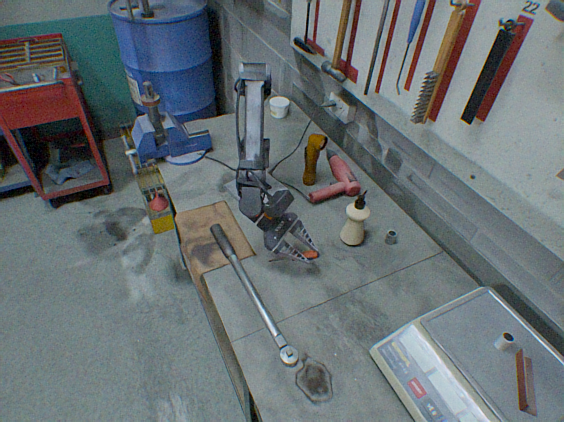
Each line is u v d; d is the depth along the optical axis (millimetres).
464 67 834
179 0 2279
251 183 961
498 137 808
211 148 1481
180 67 2214
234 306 984
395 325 955
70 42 2447
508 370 779
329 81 1449
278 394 831
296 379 854
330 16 1223
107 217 2382
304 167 1408
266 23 1796
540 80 698
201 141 1407
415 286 1040
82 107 2061
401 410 813
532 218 791
